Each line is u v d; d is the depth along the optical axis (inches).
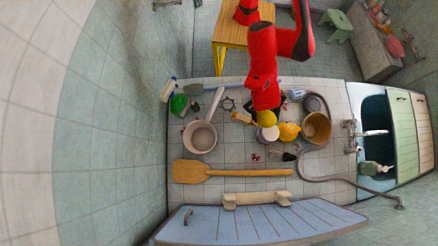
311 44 14.64
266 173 28.95
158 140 29.08
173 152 32.39
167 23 32.82
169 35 34.76
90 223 10.75
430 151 23.34
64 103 9.53
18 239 3.79
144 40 22.73
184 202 30.29
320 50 59.94
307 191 28.41
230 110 32.82
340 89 31.62
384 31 39.73
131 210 17.95
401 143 26.28
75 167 10.38
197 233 17.54
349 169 28.08
